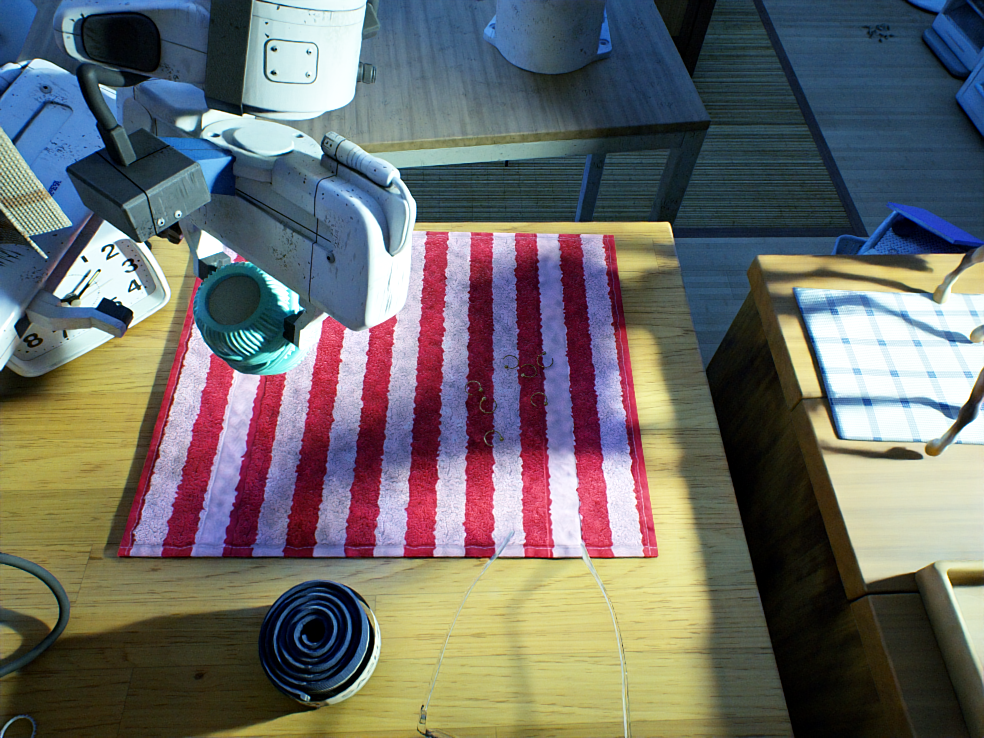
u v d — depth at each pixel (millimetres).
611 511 482
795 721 510
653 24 1017
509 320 571
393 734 406
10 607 438
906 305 531
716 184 1911
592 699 420
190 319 560
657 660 433
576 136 889
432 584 454
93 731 402
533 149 899
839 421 473
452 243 616
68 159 405
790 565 514
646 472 504
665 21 1951
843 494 446
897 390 489
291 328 405
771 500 544
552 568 463
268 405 519
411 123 875
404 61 947
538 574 460
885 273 552
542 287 591
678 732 411
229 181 343
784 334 515
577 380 541
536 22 896
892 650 394
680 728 413
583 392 535
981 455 465
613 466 501
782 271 550
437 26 996
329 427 510
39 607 439
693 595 456
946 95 2170
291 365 446
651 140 915
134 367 539
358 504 479
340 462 496
